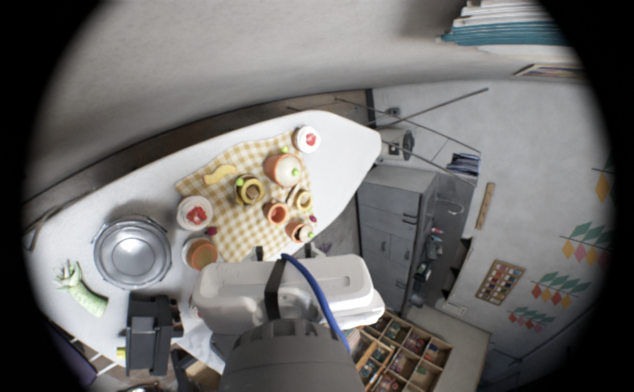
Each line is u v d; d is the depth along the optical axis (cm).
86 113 15.1
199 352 56.0
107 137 32.4
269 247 47.9
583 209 87.1
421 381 191.3
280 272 18.9
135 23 7.3
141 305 24.2
